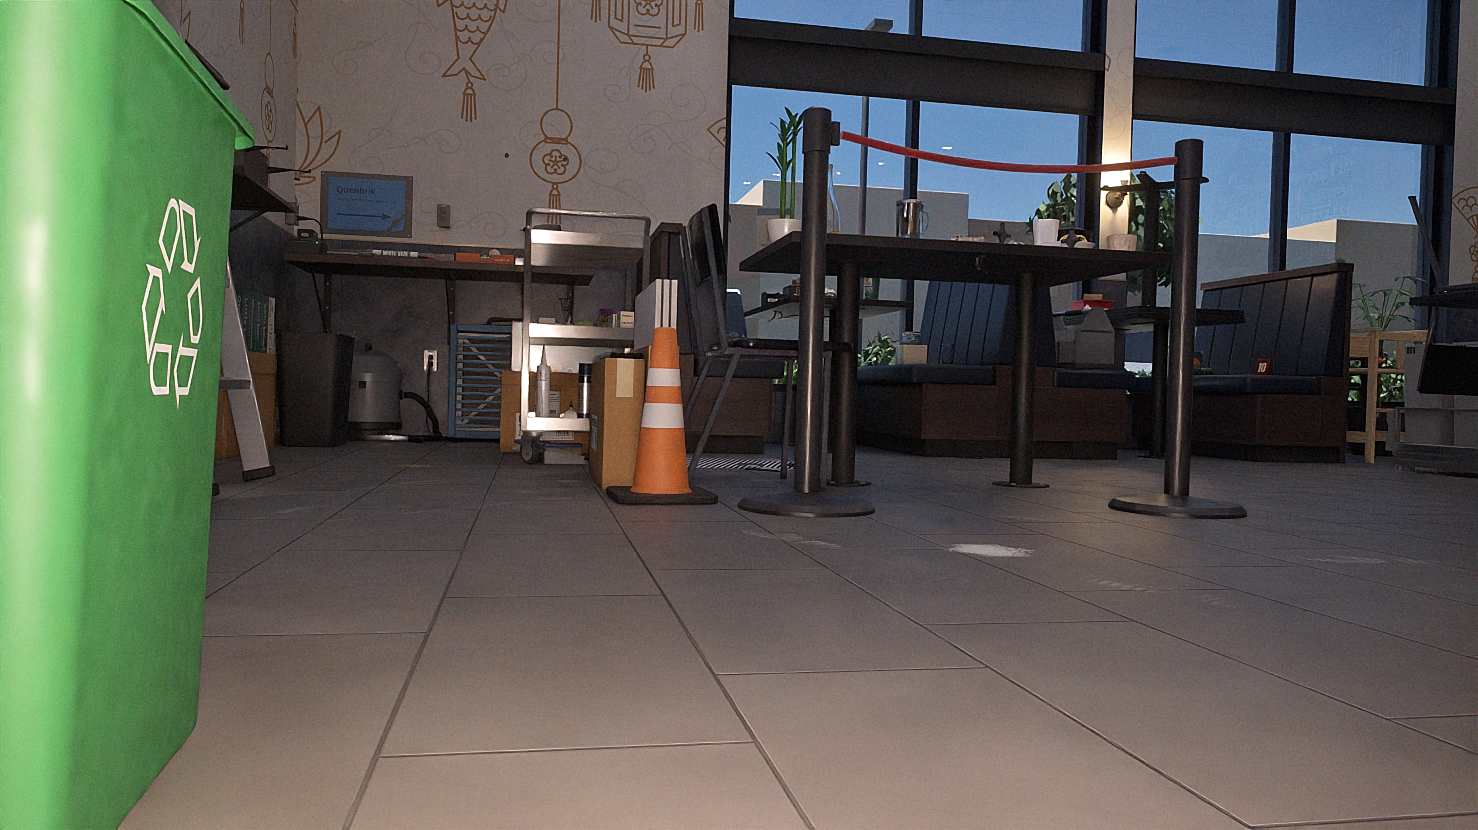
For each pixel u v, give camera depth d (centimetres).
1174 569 179.5
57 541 53.1
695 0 585.4
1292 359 561.5
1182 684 106.0
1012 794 75.2
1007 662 112.9
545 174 571.7
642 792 73.7
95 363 55.0
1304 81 662.0
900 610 138.8
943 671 108.5
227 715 88.0
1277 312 579.3
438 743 82.5
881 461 454.6
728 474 359.8
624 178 580.2
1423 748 87.9
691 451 477.2
